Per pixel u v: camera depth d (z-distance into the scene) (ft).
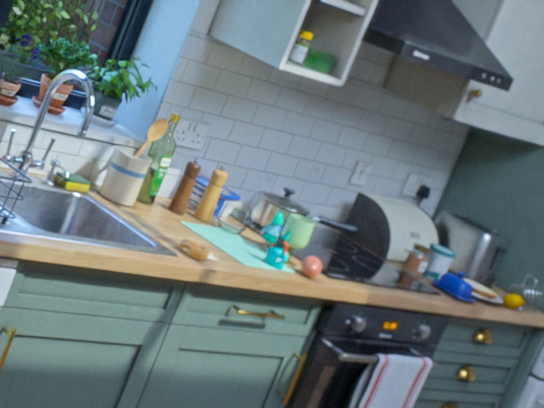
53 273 11.114
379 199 15.745
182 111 13.943
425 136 16.426
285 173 15.201
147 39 14.069
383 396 13.834
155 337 12.061
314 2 13.967
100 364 11.818
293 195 15.413
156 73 13.874
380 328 13.735
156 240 12.208
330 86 15.114
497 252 15.707
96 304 11.490
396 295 13.723
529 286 15.590
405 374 13.927
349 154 15.724
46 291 11.141
